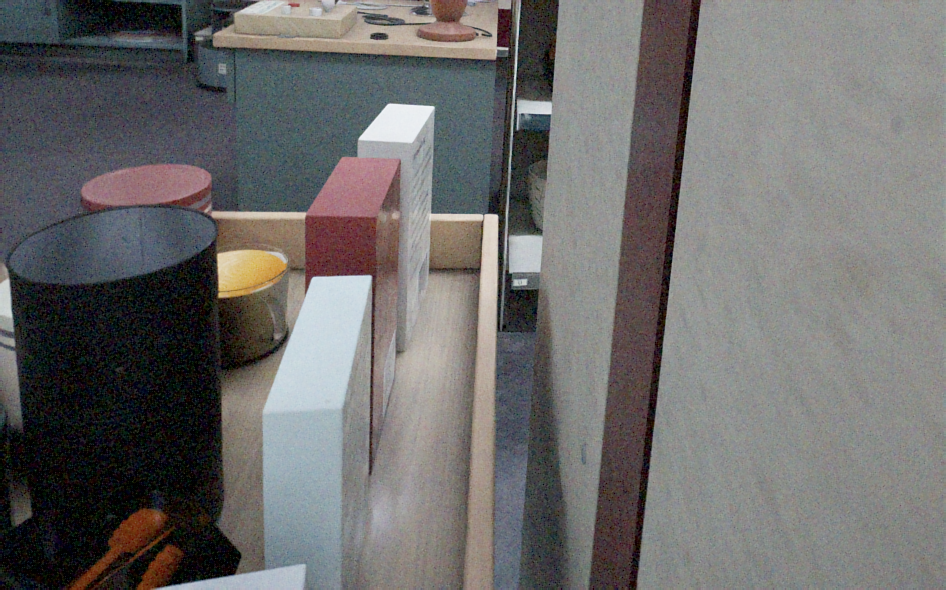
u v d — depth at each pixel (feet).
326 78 5.545
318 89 5.553
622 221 1.000
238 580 1.024
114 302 1.308
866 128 0.363
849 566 0.358
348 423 1.239
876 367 0.343
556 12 7.533
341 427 1.167
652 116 0.835
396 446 1.864
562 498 1.485
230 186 9.043
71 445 1.343
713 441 0.570
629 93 0.990
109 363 1.326
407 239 2.160
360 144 2.087
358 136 5.682
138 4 15.597
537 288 6.443
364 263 1.647
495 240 2.560
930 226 0.307
